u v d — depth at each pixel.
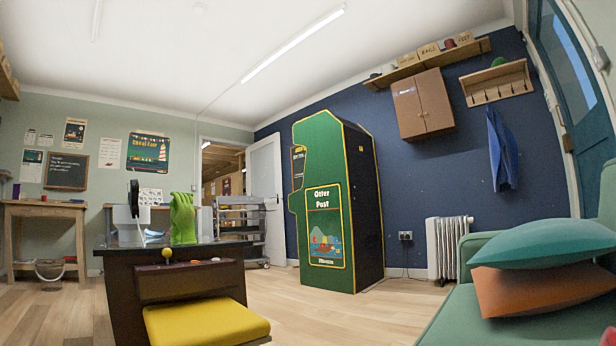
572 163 1.058
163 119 3.226
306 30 1.924
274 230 3.508
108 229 2.074
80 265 1.870
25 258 1.564
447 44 1.867
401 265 2.269
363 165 2.313
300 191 2.469
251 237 3.941
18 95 1.714
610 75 0.409
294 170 3.516
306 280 2.309
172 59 2.162
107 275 0.582
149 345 0.611
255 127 4.323
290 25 1.900
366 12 1.737
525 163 1.498
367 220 2.210
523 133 1.512
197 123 3.623
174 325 0.500
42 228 1.864
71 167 2.228
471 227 1.814
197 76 2.552
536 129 1.424
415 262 2.165
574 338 0.202
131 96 2.714
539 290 0.333
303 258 2.365
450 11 1.592
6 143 1.607
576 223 0.320
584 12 0.416
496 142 1.597
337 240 2.088
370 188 2.341
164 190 3.110
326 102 3.183
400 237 2.258
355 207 2.094
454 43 1.833
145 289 0.572
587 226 0.276
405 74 2.266
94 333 0.976
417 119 2.076
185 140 3.444
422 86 2.040
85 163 2.366
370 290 1.965
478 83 1.790
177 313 0.582
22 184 1.742
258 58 2.360
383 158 2.535
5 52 1.163
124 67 2.100
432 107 1.969
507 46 1.559
